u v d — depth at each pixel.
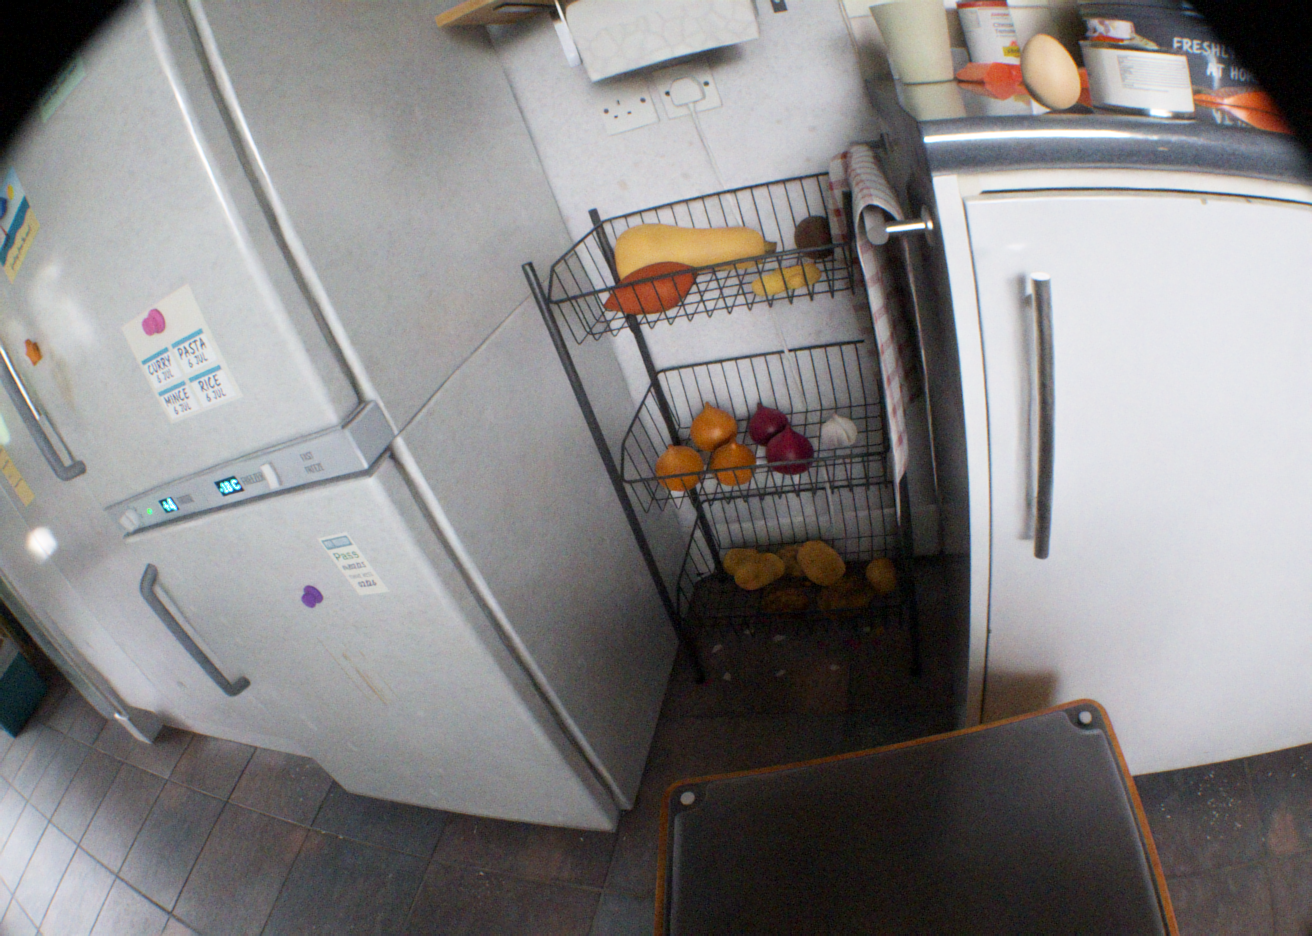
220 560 0.770
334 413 0.562
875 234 0.446
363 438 0.594
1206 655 0.568
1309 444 0.381
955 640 0.931
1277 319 0.332
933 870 0.466
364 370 0.596
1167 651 0.580
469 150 0.753
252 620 0.849
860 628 1.250
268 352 0.523
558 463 0.939
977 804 0.495
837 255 0.834
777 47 0.775
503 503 0.808
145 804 1.465
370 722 0.955
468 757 0.943
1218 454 0.426
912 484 1.243
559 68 0.858
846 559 1.384
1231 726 0.629
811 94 0.816
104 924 1.146
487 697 0.810
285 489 0.660
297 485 0.654
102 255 0.473
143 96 0.351
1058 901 0.404
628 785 1.063
